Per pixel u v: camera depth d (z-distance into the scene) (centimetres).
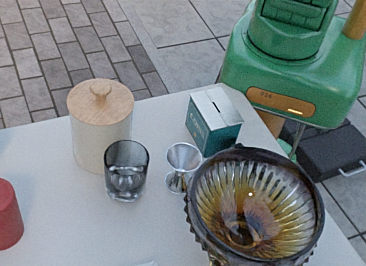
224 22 249.7
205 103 88.1
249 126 97.9
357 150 186.6
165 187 85.0
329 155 183.1
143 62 220.5
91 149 79.7
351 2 276.5
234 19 252.6
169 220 80.5
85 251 75.1
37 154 86.7
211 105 87.9
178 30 240.3
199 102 88.1
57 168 85.1
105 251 75.4
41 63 211.6
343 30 109.0
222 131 85.7
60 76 207.4
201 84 215.0
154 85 210.9
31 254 73.8
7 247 73.6
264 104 104.8
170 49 229.5
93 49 222.3
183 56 227.0
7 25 226.2
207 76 219.2
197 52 230.4
